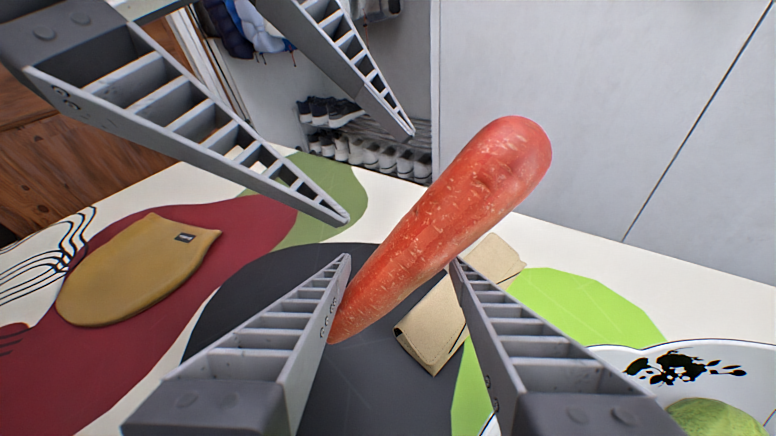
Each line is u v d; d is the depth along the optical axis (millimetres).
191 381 74
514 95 678
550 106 648
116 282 386
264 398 70
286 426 76
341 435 231
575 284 307
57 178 1017
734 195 555
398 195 463
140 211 520
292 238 416
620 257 325
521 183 124
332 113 1465
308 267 370
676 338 255
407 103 1506
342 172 537
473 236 133
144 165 1205
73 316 339
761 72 449
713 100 496
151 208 523
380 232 403
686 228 636
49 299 383
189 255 405
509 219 392
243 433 63
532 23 577
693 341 149
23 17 80
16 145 923
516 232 372
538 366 81
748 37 446
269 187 109
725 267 637
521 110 689
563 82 606
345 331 156
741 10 426
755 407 154
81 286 385
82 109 90
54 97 87
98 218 519
